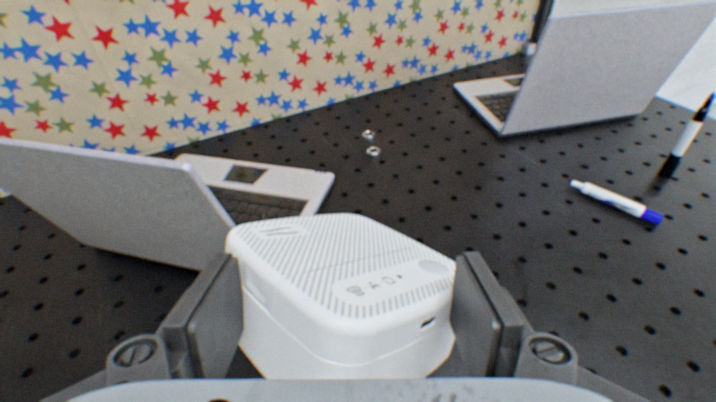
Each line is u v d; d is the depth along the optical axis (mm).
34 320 462
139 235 437
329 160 697
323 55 796
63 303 480
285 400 56
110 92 649
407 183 634
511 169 650
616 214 554
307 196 599
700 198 571
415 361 128
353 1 756
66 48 583
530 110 672
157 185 313
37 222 605
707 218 538
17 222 607
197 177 291
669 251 495
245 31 695
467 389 58
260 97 786
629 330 414
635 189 594
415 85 928
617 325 419
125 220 406
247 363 408
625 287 457
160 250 464
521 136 728
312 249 142
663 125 736
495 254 508
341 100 884
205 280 108
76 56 595
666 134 711
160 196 330
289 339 113
